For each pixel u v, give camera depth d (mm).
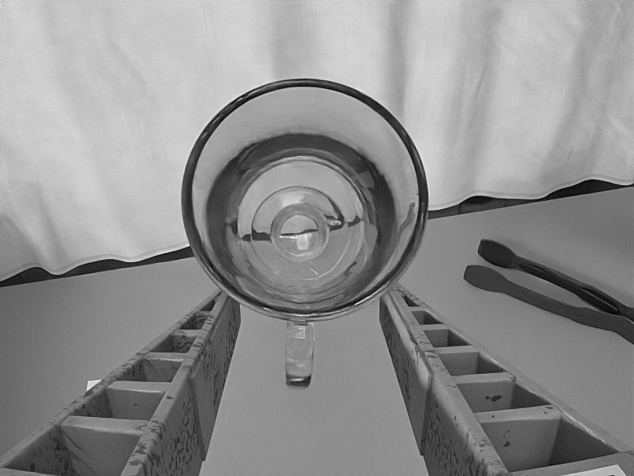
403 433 403
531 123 552
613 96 558
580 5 443
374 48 457
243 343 489
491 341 468
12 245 562
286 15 424
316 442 403
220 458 396
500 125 563
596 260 537
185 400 94
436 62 485
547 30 468
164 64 442
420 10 452
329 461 389
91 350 490
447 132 545
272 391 445
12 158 467
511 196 634
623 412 389
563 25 461
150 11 404
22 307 541
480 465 68
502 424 78
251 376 458
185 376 97
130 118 469
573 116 553
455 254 564
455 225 603
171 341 120
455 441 81
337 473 380
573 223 590
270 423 419
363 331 490
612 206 610
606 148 619
